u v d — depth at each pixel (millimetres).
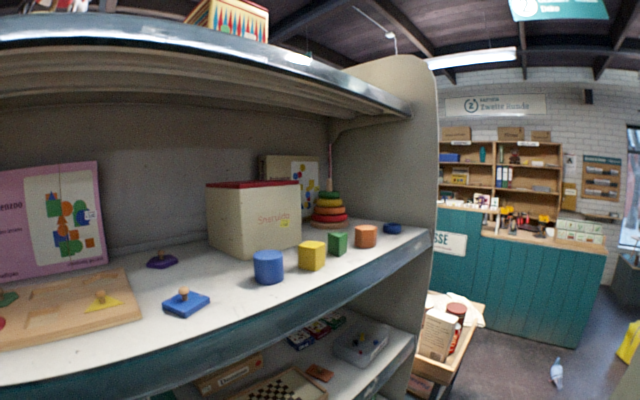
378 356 624
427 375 721
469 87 3221
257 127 665
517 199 2941
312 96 530
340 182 867
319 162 845
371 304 827
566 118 2204
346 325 789
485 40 2125
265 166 651
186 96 515
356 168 810
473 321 970
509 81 2728
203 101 546
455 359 701
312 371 572
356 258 450
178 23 230
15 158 280
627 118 1436
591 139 1965
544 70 2276
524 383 1126
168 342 209
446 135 3392
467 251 1995
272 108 685
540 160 2479
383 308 792
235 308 284
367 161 775
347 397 488
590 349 1098
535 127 2592
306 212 764
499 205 3162
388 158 720
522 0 791
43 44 130
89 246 373
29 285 262
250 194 439
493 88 2943
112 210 440
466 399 1178
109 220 437
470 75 3159
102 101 389
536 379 1111
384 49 2855
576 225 1334
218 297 310
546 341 1412
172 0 1560
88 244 372
